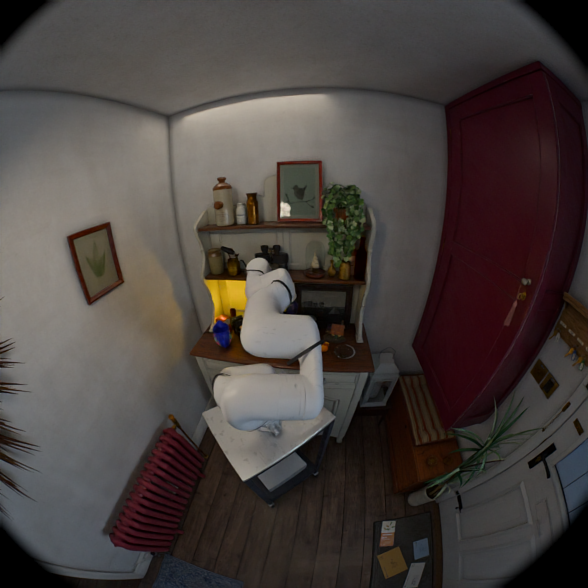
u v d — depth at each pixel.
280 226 0.988
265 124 0.910
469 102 0.464
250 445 0.616
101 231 0.665
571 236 0.239
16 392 0.230
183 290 1.367
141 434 0.821
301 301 1.276
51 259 0.444
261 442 0.628
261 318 0.361
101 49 0.168
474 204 0.679
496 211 0.537
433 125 0.742
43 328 0.405
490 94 0.317
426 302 1.206
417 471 0.756
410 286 1.185
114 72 0.314
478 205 0.650
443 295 1.011
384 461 1.174
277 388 0.307
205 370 1.177
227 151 1.001
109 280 0.742
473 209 0.693
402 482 0.874
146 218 0.957
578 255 0.239
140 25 0.156
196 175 1.082
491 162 0.493
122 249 0.816
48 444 0.278
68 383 0.476
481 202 0.625
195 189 1.122
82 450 0.425
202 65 0.482
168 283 1.201
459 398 0.700
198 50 0.377
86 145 0.476
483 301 0.656
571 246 0.251
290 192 1.007
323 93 0.786
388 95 0.723
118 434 0.664
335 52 0.446
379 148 0.879
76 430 0.440
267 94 0.824
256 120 0.903
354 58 0.469
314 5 0.204
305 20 0.275
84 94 0.335
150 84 0.502
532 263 0.369
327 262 1.175
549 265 0.307
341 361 1.024
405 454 0.995
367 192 0.998
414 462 0.824
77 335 0.563
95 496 0.352
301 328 0.356
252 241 1.188
